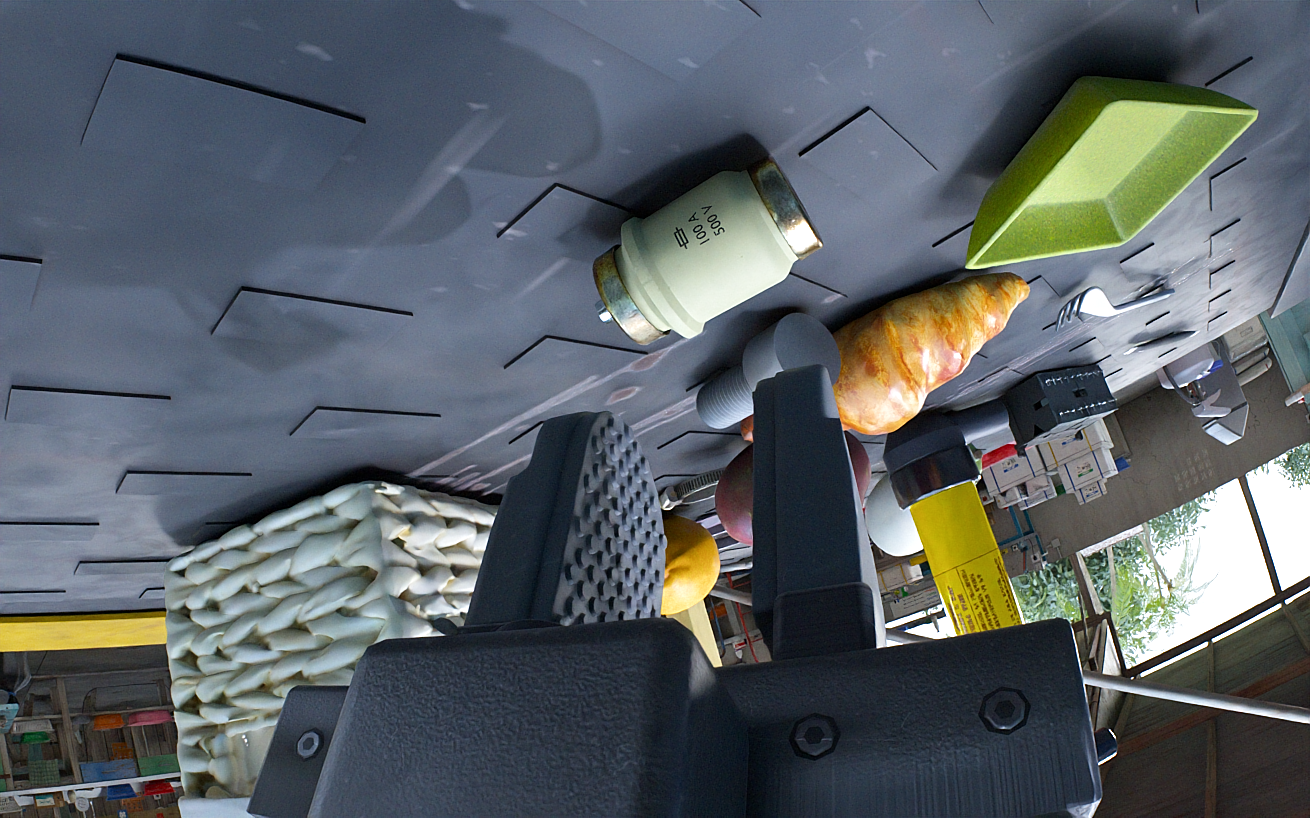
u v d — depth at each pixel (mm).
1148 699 5862
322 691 94
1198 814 3070
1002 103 187
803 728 69
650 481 149
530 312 230
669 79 152
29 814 6156
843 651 79
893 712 67
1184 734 4405
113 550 314
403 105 137
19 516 246
